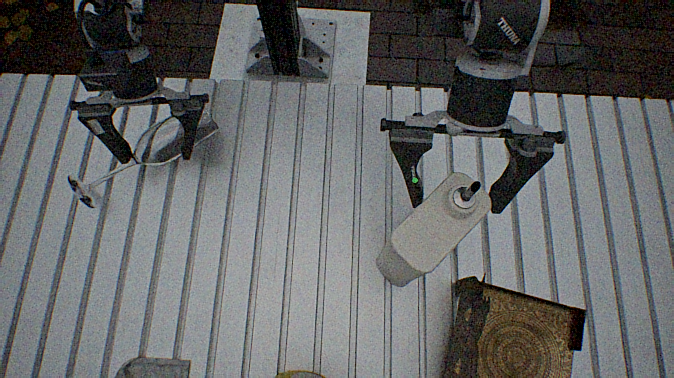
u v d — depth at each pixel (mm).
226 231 622
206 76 1504
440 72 1518
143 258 596
